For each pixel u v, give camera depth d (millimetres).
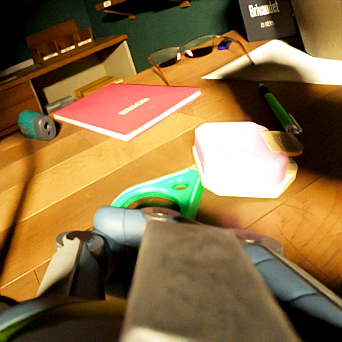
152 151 316
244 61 472
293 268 74
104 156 343
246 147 210
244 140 217
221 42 591
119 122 392
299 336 57
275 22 508
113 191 274
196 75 491
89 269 95
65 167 351
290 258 161
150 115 378
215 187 213
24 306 56
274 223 185
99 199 270
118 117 410
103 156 344
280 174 195
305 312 59
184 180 238
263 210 196
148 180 271
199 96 402
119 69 1952
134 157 317
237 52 528
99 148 366
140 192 246
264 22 522
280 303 65
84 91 1879
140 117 383
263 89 342
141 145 336
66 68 2068
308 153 231
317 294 63
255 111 318
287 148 202
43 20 2006
